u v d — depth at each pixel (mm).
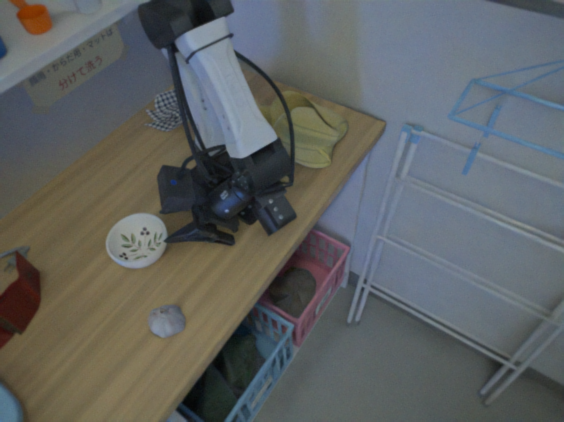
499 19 735
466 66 826
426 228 1218
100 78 955
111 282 789
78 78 908
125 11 673
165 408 651
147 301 762
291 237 827
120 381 680
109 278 795
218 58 573
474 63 813
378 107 1019
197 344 709
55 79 866
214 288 770
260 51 1117
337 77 1028
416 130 972
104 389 674
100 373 689
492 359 1482
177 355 700
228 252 814
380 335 1563
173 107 1055
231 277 782
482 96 849
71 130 950
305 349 1547
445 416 1390
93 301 768
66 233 863
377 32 886
